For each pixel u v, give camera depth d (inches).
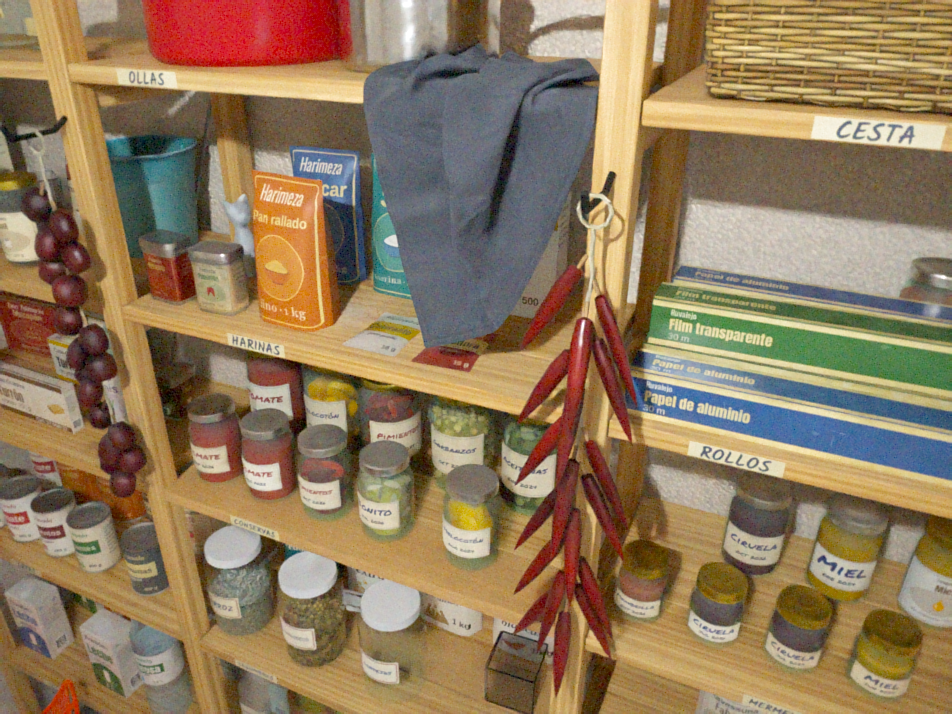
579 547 28.94
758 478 36.81
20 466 66.50
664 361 28.67
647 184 36.51
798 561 38.34
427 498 42.97
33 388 48.76
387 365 32.52
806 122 21.53
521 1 35.41
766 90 22.64
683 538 39.94
